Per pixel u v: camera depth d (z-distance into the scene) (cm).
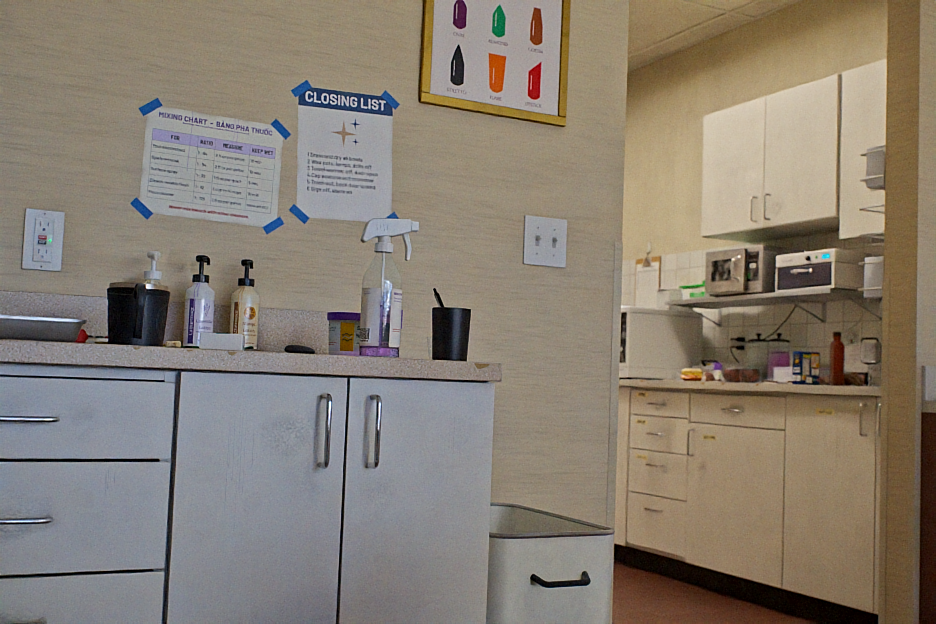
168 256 210.7
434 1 238.6
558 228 251.3
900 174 313.4
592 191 256.6
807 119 455.1
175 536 157.8
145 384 157.2
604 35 260.1
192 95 214.2
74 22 204.6
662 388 493.6
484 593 180.5
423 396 176.9
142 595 155.8
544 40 251.2
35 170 200.3
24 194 199.3
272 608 164.0
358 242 228.9
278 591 164.5
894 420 309.6
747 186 486.3
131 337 167.5
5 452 148.3
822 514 398.5
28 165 199.8
